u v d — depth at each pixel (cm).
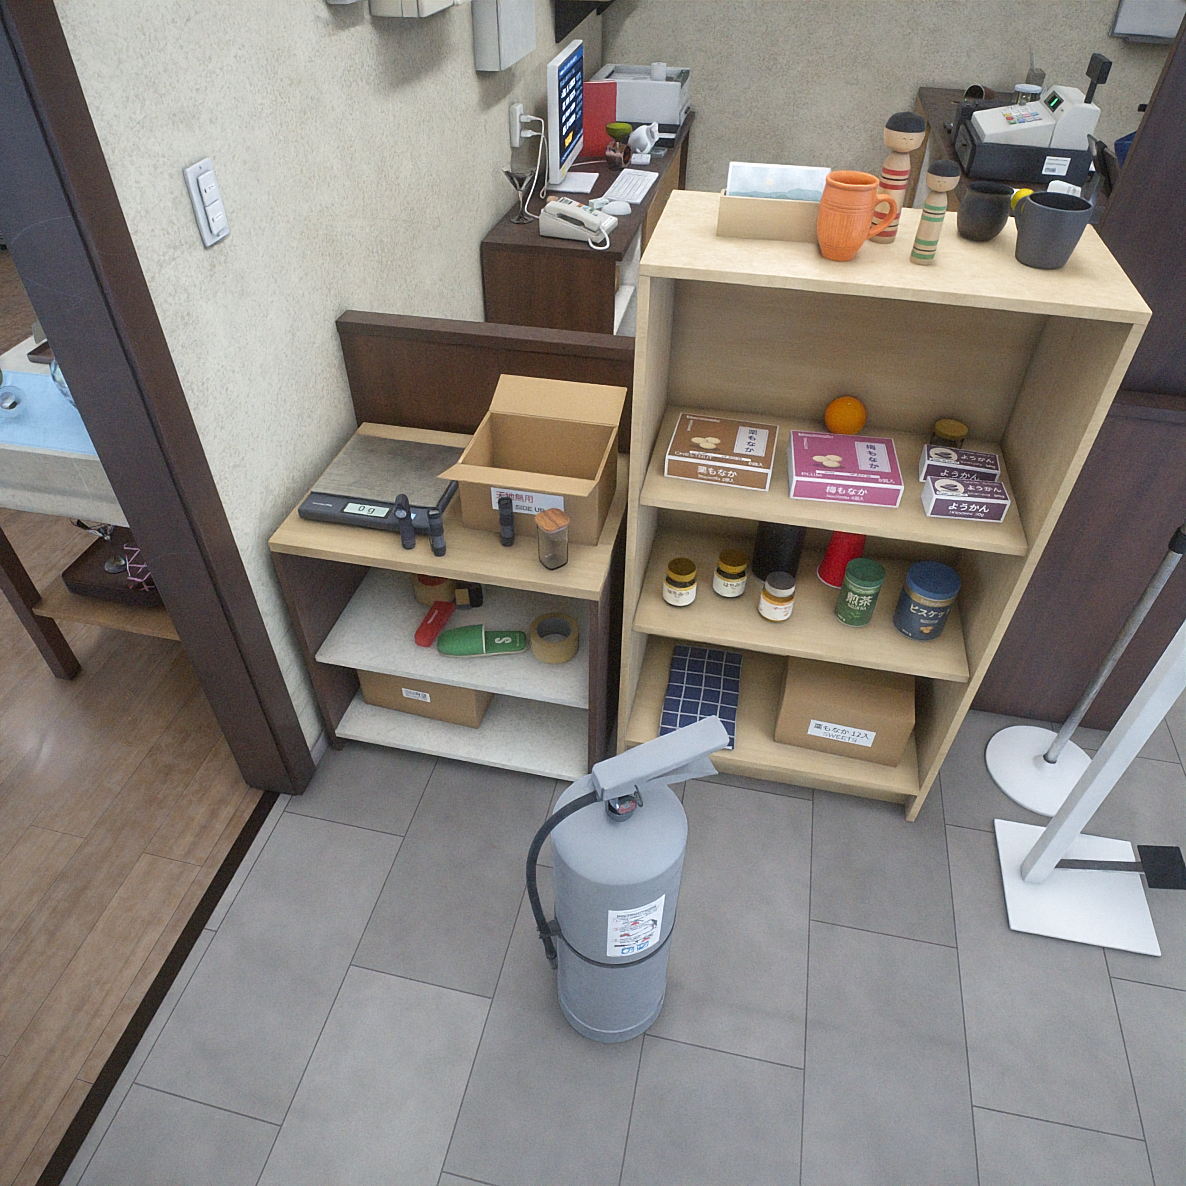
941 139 297.1
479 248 264.0
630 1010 147.7
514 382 173.0
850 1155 141.9
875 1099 148.5
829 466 148.7
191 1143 142.9
